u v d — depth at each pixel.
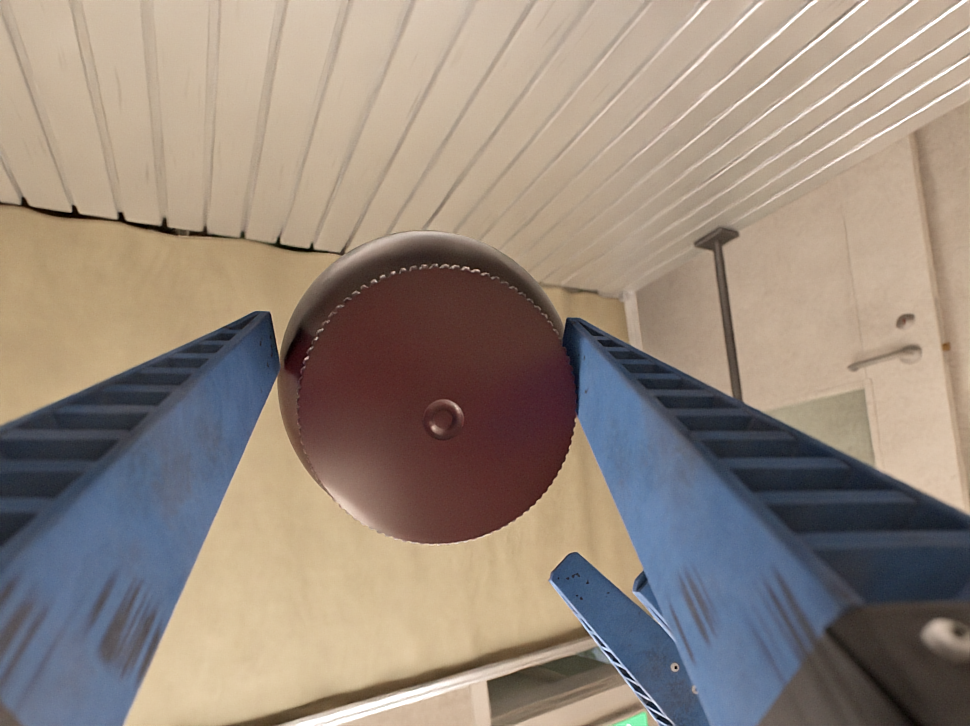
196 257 0.821
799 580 0.053
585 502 1.161
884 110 0.717
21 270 0.704
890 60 0.629
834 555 0.057
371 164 0.704
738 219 0.966
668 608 0.082
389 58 0.554
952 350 1.499
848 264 1.563
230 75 0.546
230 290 0.832
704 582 0.072
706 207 0.911
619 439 0.102
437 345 0.117
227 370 0.103
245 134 0.627
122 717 0.066
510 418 0.125
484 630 1.007
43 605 0.053
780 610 0.056
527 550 1.072
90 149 0.623
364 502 0.128
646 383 0.101
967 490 1.495
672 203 0.886
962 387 1.486
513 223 0.890
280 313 0.873
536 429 0.127
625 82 0.623
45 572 0.053
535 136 0.693
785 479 0.073
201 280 0.820
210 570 0.789
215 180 0.701
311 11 0.489
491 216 0.862
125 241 0.769
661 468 0.084
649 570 0.089
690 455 0.075
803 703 0.053
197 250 0.822
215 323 0.821
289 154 0.669
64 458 0.072
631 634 0.201
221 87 0.559
